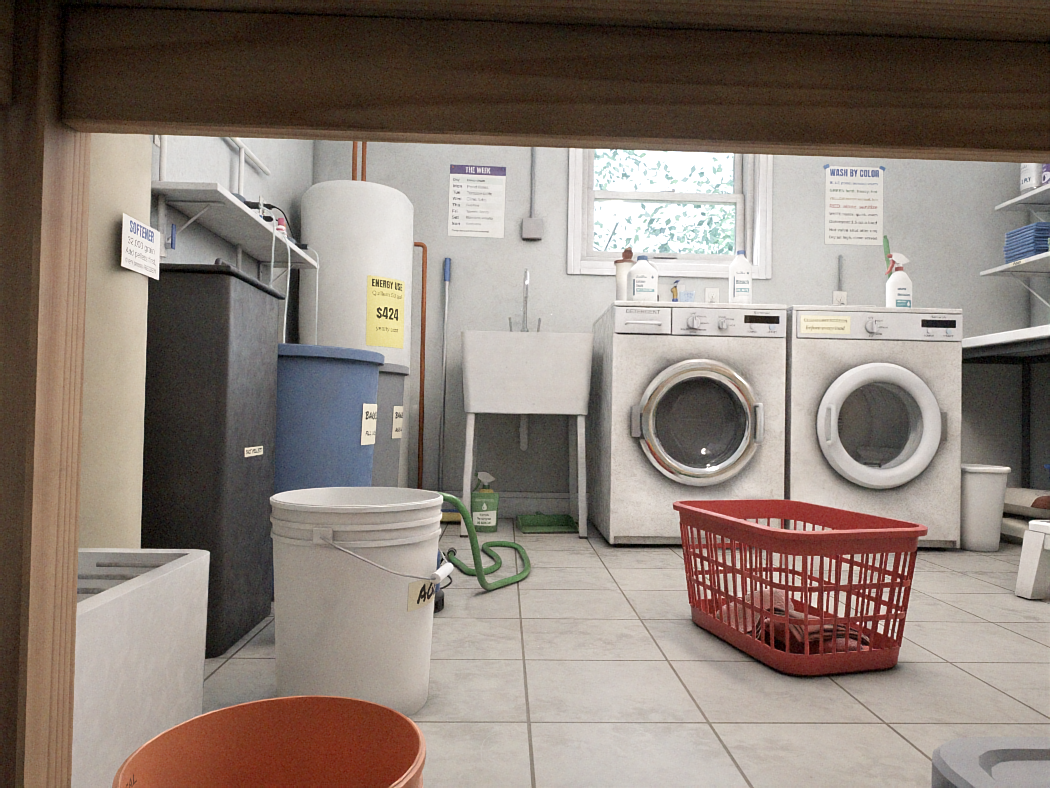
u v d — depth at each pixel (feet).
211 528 4.837
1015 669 4.915
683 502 6.060
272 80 1.488
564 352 9.760
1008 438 12.043
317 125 1.490
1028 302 12.099
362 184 10.033
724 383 9.075
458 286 11.748
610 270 11.786
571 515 11.167
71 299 1.523
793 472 9.206
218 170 7.896
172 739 2.051
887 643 5.080
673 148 1.560
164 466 4.828
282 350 6.199
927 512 9.261
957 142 1.540
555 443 11.760
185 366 4.845
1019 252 10.801
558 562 8.213
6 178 1.410
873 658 4.782
